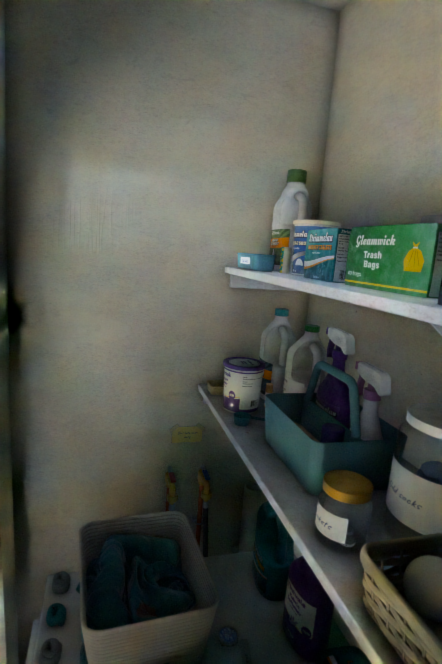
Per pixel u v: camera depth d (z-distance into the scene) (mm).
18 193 1126
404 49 967
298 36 1229
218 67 1190
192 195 1243
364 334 1100
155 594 940
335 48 1263
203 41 1167
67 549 1365
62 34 1078
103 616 860
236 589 1116
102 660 799
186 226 1257
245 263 1170
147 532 1135
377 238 689
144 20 1119
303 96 1268
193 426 1390
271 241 1219
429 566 497
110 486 1360
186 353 1336
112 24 1102
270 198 1305
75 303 1220
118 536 1058
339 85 1243
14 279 1166
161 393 1341
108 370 1283
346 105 1204
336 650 828
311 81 1265
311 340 1091
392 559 540
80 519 1356
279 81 1241
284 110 1262
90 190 1170
